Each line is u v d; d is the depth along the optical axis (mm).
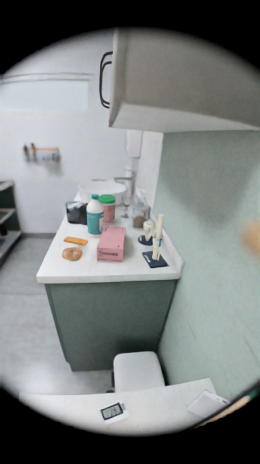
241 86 278
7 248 2130
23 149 1964
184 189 765
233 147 456
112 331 930
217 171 532
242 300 422
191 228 701
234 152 453
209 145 570
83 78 1780
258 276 377
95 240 958
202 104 287
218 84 274
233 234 464
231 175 469
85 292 770
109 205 1078
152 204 1257
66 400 433
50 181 2230
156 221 1125
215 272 541
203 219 615
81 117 1947
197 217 655
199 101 285
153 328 968
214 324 532
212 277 556
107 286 771
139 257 853
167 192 976
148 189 1378
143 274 752
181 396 469
